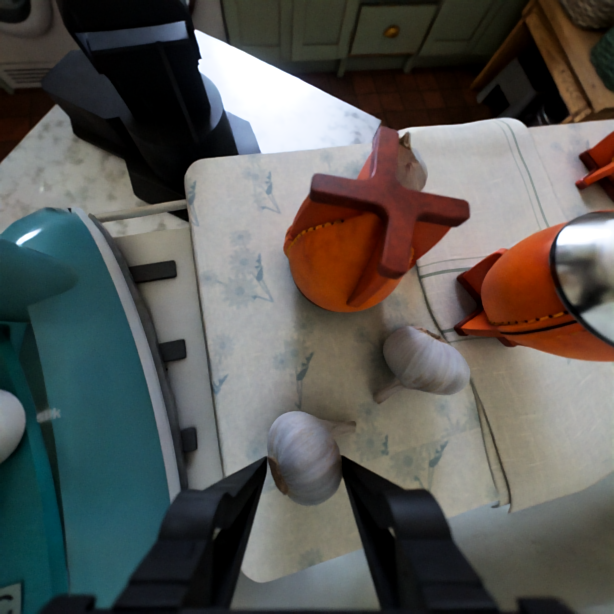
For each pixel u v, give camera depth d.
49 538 0.100
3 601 0.094
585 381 0.200
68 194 0.301
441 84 1.455
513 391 0.192
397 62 1.407
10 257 0.109
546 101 1.198
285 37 1.131
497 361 0.196
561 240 0.113
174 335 0.194
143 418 0.148
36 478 0.103
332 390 0.179
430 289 0.202
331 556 0.158
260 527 0.157
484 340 0.198
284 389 0.176
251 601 0.311
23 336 0.158
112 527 0.115
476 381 0.190
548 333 0.117
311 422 0.138
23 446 0.105
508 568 0.287
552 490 0.185
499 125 0.247
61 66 0.276
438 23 1.204
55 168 0.306
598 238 0.103
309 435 0.123
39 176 0.302
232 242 0.194
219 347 0.177
